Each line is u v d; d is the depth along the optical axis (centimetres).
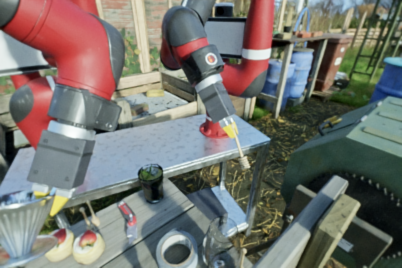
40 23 24.5
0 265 28.2
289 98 366.6
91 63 30.4
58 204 32.3
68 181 31.2
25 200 36.3
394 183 60.0
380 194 61.5
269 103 336.7
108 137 106.5
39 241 35.5
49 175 30.8
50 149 30.9
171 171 87.5
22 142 172.9
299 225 22.4
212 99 44.8
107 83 32.8
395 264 66.8
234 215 147.6
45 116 65.4
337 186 27.7
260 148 107.0
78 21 27.7
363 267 67.4
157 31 272.9
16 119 64.2
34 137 70.7
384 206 61.7
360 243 65.4
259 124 306.2
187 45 43.4
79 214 163.9
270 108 339.8
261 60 75.2
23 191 36.8
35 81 62.4
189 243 56.6
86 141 32.1
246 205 174.1
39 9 23.9
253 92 82.6
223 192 166.9
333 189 27.2
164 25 44.8
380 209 62.9
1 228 28.5
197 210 70.2
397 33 590.3
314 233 21.5
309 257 22.9
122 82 247.2
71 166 31.3
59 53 28.4
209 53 41.4
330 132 85.7
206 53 41.2
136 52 264.0
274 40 273.6
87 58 29.9
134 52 264.2
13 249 30.5
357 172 66.9
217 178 202.9
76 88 30.3
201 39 44.2
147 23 260.7
